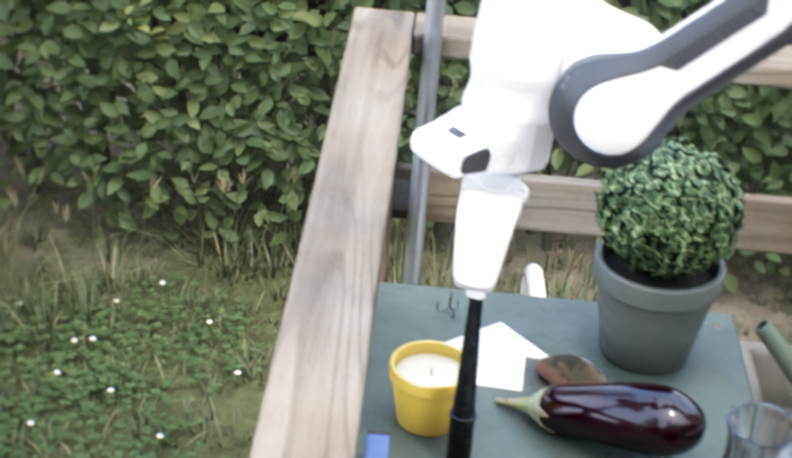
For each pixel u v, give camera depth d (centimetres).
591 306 191.5
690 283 175.8
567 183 237.2
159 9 384.7
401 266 436.7
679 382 178.4
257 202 428.0
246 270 427.9
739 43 125.6
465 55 223.8
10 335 386.4
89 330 388.8
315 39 390.4
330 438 138.2
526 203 239.1
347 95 202.5
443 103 416.3
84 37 385.8
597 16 135.7
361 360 149.3
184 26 392.0
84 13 390.5
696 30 125.5
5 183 450.5
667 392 159.8
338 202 176.7
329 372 147.1
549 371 174.8
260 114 405.9
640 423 158.6
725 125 408.4
